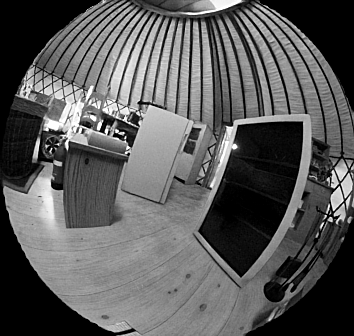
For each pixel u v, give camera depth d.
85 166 0.312
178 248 0.488
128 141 2.249
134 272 0.261
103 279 0.169
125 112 2.908
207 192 2.324
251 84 1.436
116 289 0.157
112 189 0.427
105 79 1.903
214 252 0.460
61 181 0.435
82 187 0.315
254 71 1.176
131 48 1.262
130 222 0.558
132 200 0.831
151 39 1.145
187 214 0.960
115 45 1.111
